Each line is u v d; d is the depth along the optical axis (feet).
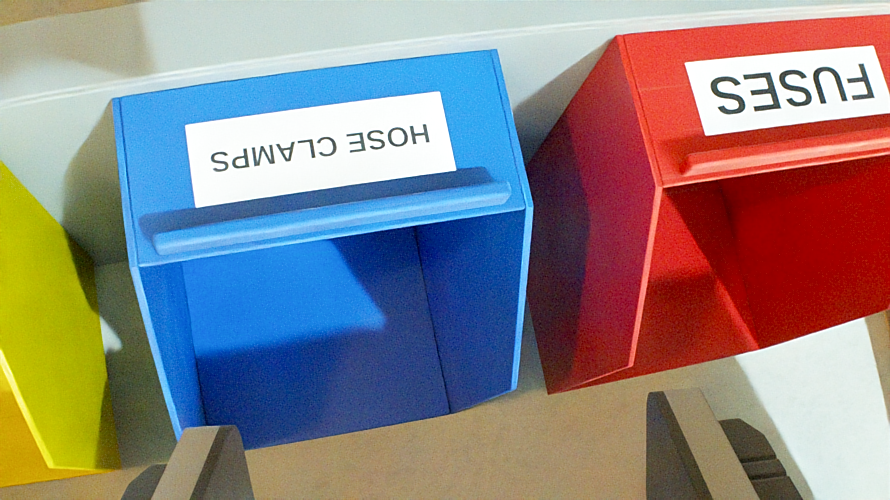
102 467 1.455
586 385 1.790
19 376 1.076
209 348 1.696
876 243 1.410
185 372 1.410
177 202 1.031
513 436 1.813
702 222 1.898
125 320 1.746
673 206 1.896
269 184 1.052
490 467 1.793
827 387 1.939
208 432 0.411
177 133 1.048
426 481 1.768
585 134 1.340
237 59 1.037
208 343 1.698
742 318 1.864
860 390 1.950
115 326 1.740
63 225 1.464
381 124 1.091
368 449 1.765
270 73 1.081
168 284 1.365
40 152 1.151
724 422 0.406
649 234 1.173
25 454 1.588
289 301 1.741
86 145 1.166
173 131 1.048
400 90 1.106
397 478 1.761
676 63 1.167
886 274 1.395
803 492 1.878
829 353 1.957
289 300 1.742
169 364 1.182
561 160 1.470
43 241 1.318
